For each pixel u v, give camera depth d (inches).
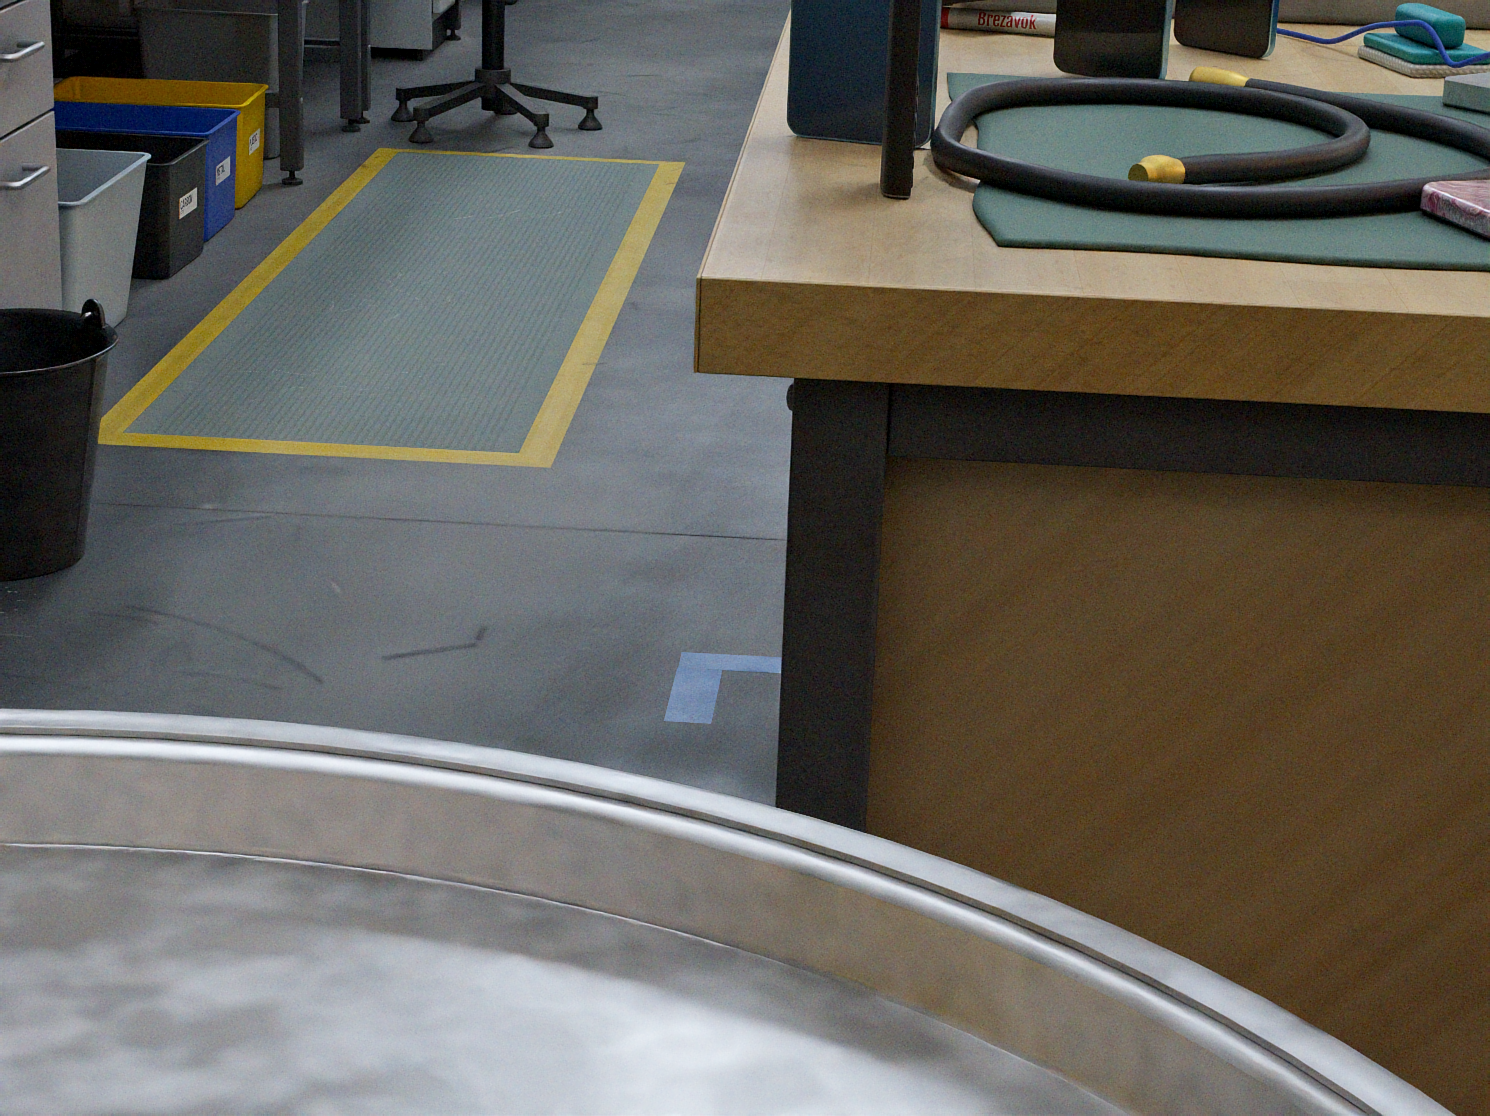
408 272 193.73
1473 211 49.80
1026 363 45.13
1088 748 50.06
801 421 46.65
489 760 25.25
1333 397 45.00
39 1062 21.91
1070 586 49.14
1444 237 49.70
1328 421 46.32
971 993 22.82
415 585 133.09
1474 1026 51.30
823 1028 22.91
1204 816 50.33
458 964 23.74
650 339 179.08
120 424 156.29
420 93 248.22
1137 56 64.72
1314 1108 20.18
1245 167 53.32
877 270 45.91
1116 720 49.86
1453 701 49.38
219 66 228.20
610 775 25.03
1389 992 51.19
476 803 24.98
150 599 129.92
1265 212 50.59
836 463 46.84
